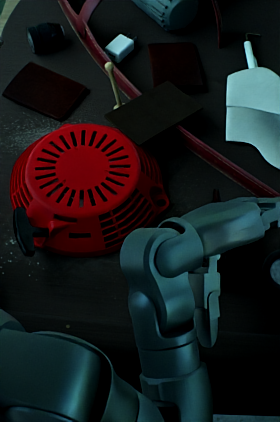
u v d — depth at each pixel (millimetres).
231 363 830
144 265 675
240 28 1128
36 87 1043
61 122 1026
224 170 964
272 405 925
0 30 1136
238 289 881
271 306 867
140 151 946
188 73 1053
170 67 1060
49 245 902
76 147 938
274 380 844
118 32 1125
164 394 686
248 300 872
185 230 701
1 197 958
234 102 948
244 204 743
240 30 1126
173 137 1006
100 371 594
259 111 1026
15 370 555
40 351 566
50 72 1061
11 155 995
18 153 997
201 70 1077
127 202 931
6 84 1068
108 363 608
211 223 716
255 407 935
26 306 872
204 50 1101
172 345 684
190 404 685
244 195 955
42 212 895
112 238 902
